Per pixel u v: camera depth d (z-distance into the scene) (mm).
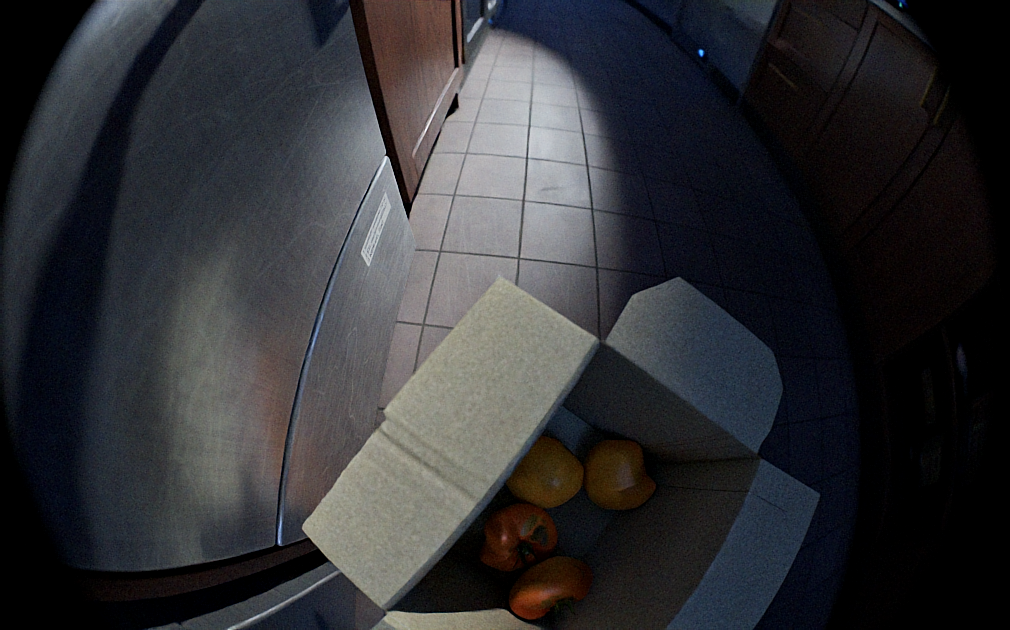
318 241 255
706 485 251
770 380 224
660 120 849
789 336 527
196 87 84
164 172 85
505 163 706
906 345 273
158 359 96
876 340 382
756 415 213
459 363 239
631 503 336
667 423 279
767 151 865
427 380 234
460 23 570
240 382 166
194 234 117
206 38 72
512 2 1609
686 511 253
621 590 235
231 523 132
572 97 871
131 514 52
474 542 380
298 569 223
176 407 107
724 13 784
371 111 300
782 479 179
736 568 151
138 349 82
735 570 150
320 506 188
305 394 251
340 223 290
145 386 85
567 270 580
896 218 294
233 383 159
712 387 226
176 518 85
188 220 111
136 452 70
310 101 193
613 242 612
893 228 311
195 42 66
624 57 1114
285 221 203
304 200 223
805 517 151
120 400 66
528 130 771
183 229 108
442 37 497
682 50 1347
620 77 986
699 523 218
